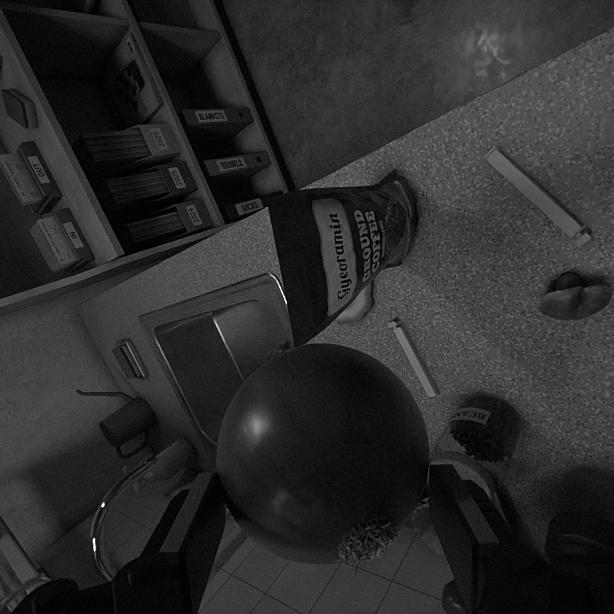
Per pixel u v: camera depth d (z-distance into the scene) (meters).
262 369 0.134
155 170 1.231
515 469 0.498
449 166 0.397
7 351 1.099
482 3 1.026
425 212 0.431
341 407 0.112
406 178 0.428
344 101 1.356
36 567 1.024
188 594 0.100
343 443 0.108
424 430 0.130
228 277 0.691
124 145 1.146
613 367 0.382
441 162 0.400
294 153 1.566
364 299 0.519
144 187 1.169
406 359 0.530
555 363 0.414
